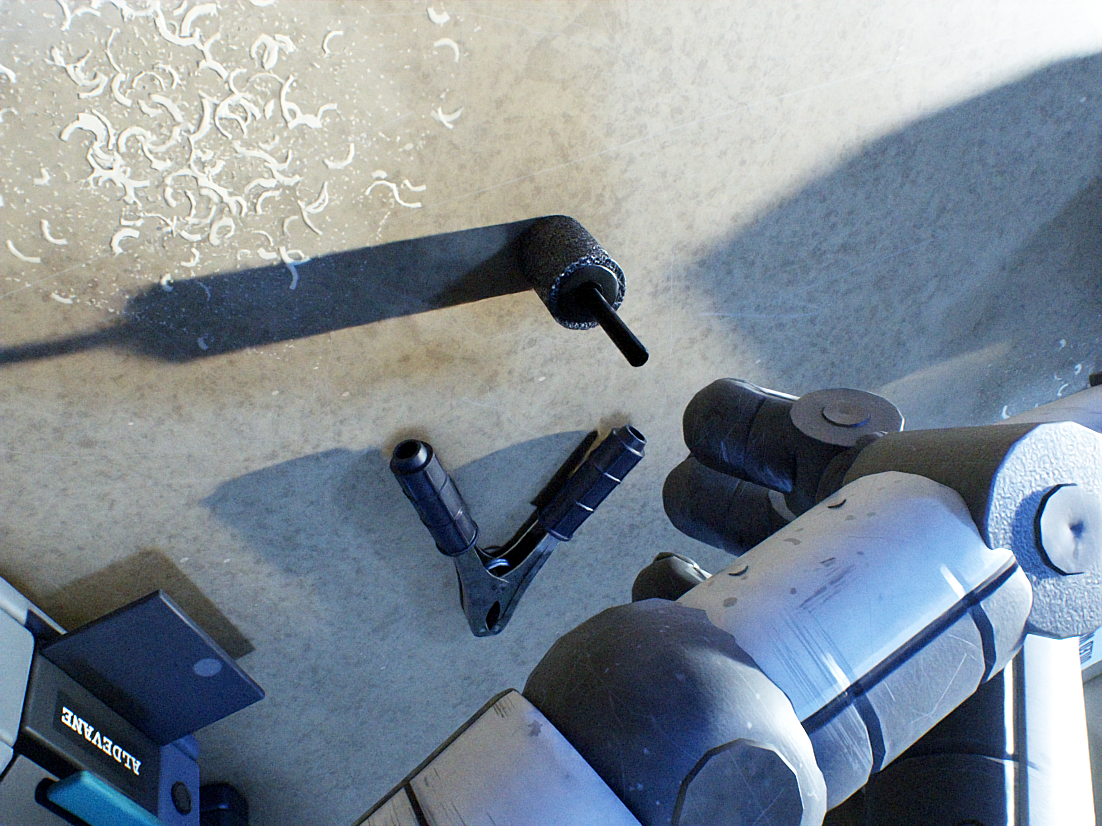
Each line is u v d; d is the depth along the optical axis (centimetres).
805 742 7.5
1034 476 8.7
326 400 28.3
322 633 34.7
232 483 28.9
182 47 20.9
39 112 20.7
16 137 20.8
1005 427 9.2
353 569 33.1
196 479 28.4
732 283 31.0
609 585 39.0
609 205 27.5
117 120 21.4
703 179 28.0
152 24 20.4
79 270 23.2
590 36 24.1
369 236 25.4
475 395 30.2
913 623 8.0
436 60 23.1
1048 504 8.7
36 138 21.0
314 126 23.0
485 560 34.9
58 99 20.7
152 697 30.3
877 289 33.6
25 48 19.8
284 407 27.9
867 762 7.9
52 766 26.4
